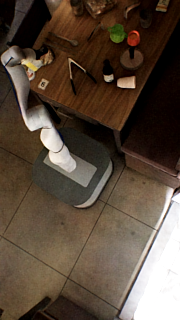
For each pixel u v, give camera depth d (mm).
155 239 1984
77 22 1642
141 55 1516
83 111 1509
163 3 1565
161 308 1881
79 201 1828
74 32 1630
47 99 1625
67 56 1601
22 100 1209
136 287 1932
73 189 1853
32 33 1660
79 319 1758
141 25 1556
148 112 1732
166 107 1721
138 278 1943
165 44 1521
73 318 1727
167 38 1527
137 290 1927
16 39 1547
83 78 1554
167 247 1960
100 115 1489
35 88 1588
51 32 1655
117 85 1481
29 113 1180
